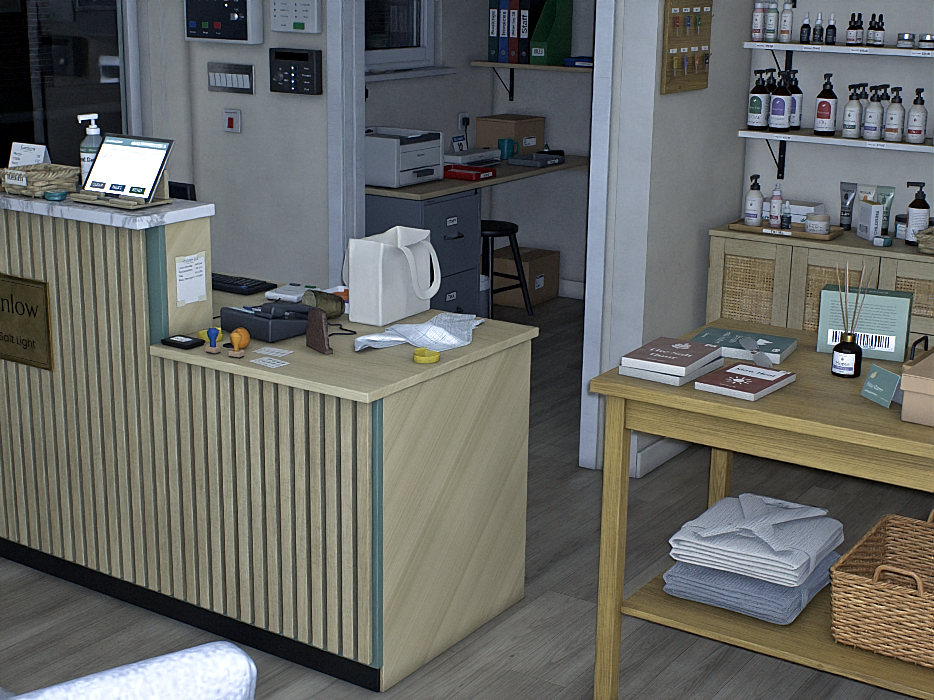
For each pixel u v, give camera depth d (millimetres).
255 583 3450
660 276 4687
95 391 3632
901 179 4832
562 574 4008
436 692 3347
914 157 4792
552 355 6261
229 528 3460
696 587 3237
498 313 7001
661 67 4450
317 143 5237
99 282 3536
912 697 3354
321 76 5150
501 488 3658
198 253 3529
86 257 3543
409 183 6085
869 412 2870
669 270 4739
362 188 5296
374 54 6513
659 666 3488
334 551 3279
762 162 5098
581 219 7231
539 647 3576
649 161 4498
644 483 4725
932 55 4452
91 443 3701
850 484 4743
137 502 3632
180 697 1913
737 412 2895
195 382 3419
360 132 5232
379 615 3276
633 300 4636
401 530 3297
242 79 5355
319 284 5376
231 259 5605
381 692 3343
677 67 4509
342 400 3167
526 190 7378
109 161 3561
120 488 3658
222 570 3514
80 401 3674
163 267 3438
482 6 7150
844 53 4850
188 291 3522
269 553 3401
